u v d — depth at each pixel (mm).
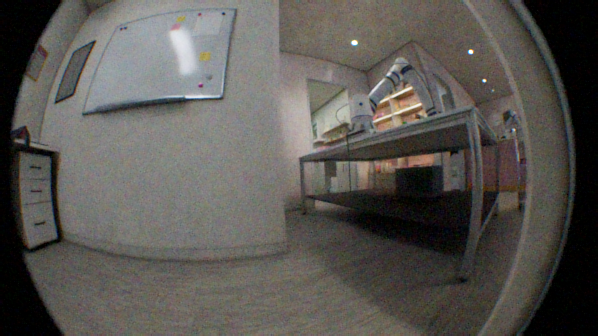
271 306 509
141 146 774
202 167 899
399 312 372
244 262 875
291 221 1795
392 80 1199
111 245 626
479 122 419
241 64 999
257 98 1024
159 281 543
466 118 418
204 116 914
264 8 1075
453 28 1220
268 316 451
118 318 210
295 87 2538
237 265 834
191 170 877
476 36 1069
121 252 652
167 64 817
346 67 2922
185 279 620
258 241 974
